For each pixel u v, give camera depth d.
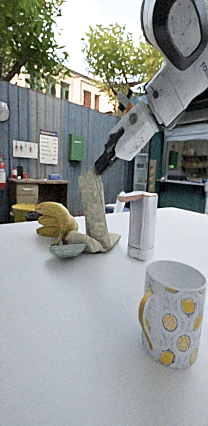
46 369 0.235
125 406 0.203
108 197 5.793
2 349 0.256
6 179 3.975
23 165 4.158
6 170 3.955
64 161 4.765
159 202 5.902
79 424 0.186
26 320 0.308
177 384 0.228
